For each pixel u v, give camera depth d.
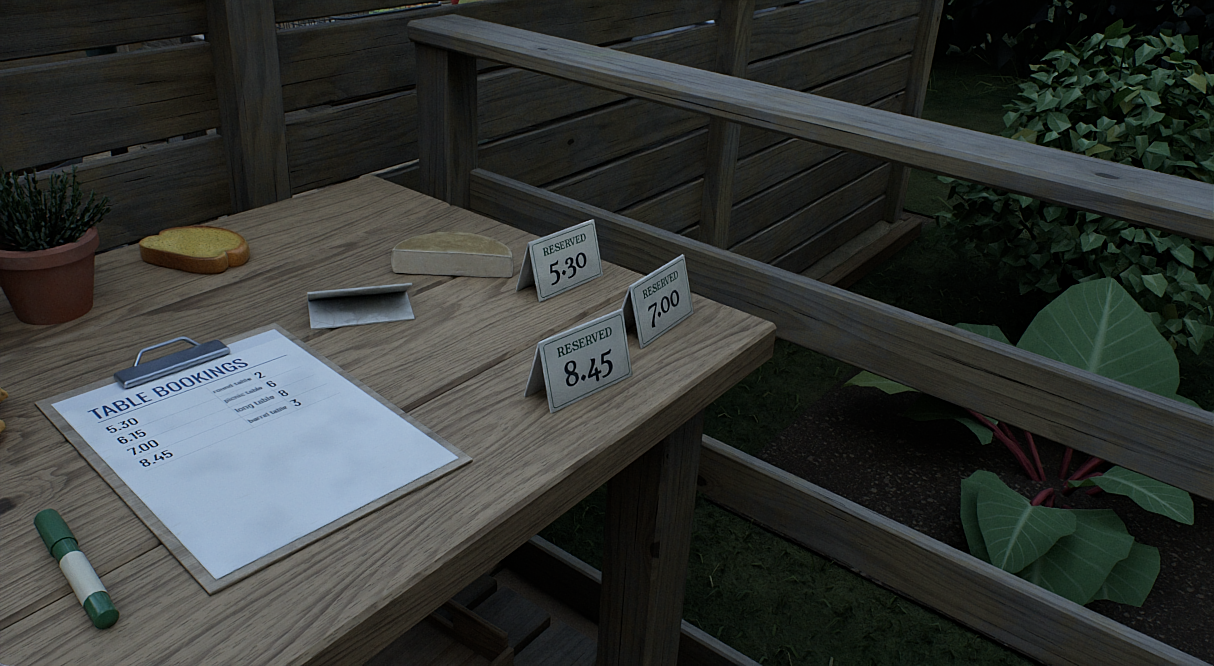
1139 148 2.462
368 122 1.546
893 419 2.499
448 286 1.111
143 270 1.103
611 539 1.167
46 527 0.695
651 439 0.918
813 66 2.763
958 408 2.356
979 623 1.251
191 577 0.680
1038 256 2.689
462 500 0.772
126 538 0.711
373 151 1.572
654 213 2.322
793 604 1.899
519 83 1.800
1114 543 1.946
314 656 0.630
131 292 1.054
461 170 1.538
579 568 1.721
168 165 1.298
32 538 0.706
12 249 0.954
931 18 3.271
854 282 3.253
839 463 2.317
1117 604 1.942
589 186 2.077
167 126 1.280
